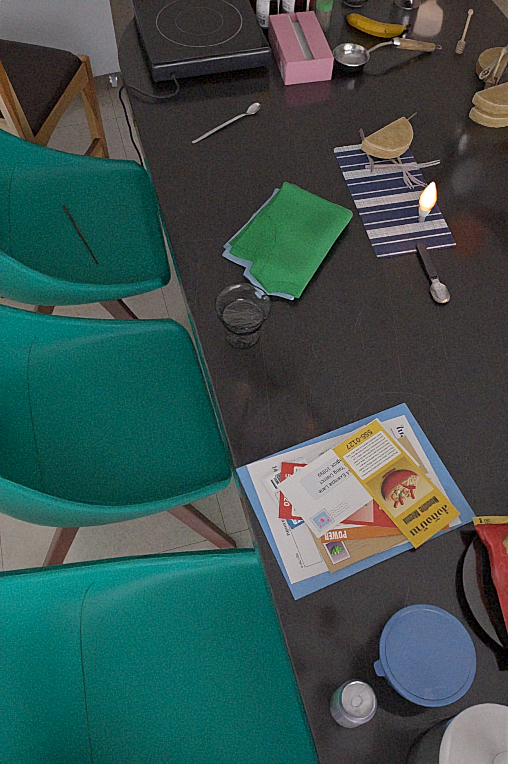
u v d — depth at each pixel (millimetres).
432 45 1728
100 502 1314
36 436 1482
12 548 1819
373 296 1331
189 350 1622
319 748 926
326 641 998
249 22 1695
